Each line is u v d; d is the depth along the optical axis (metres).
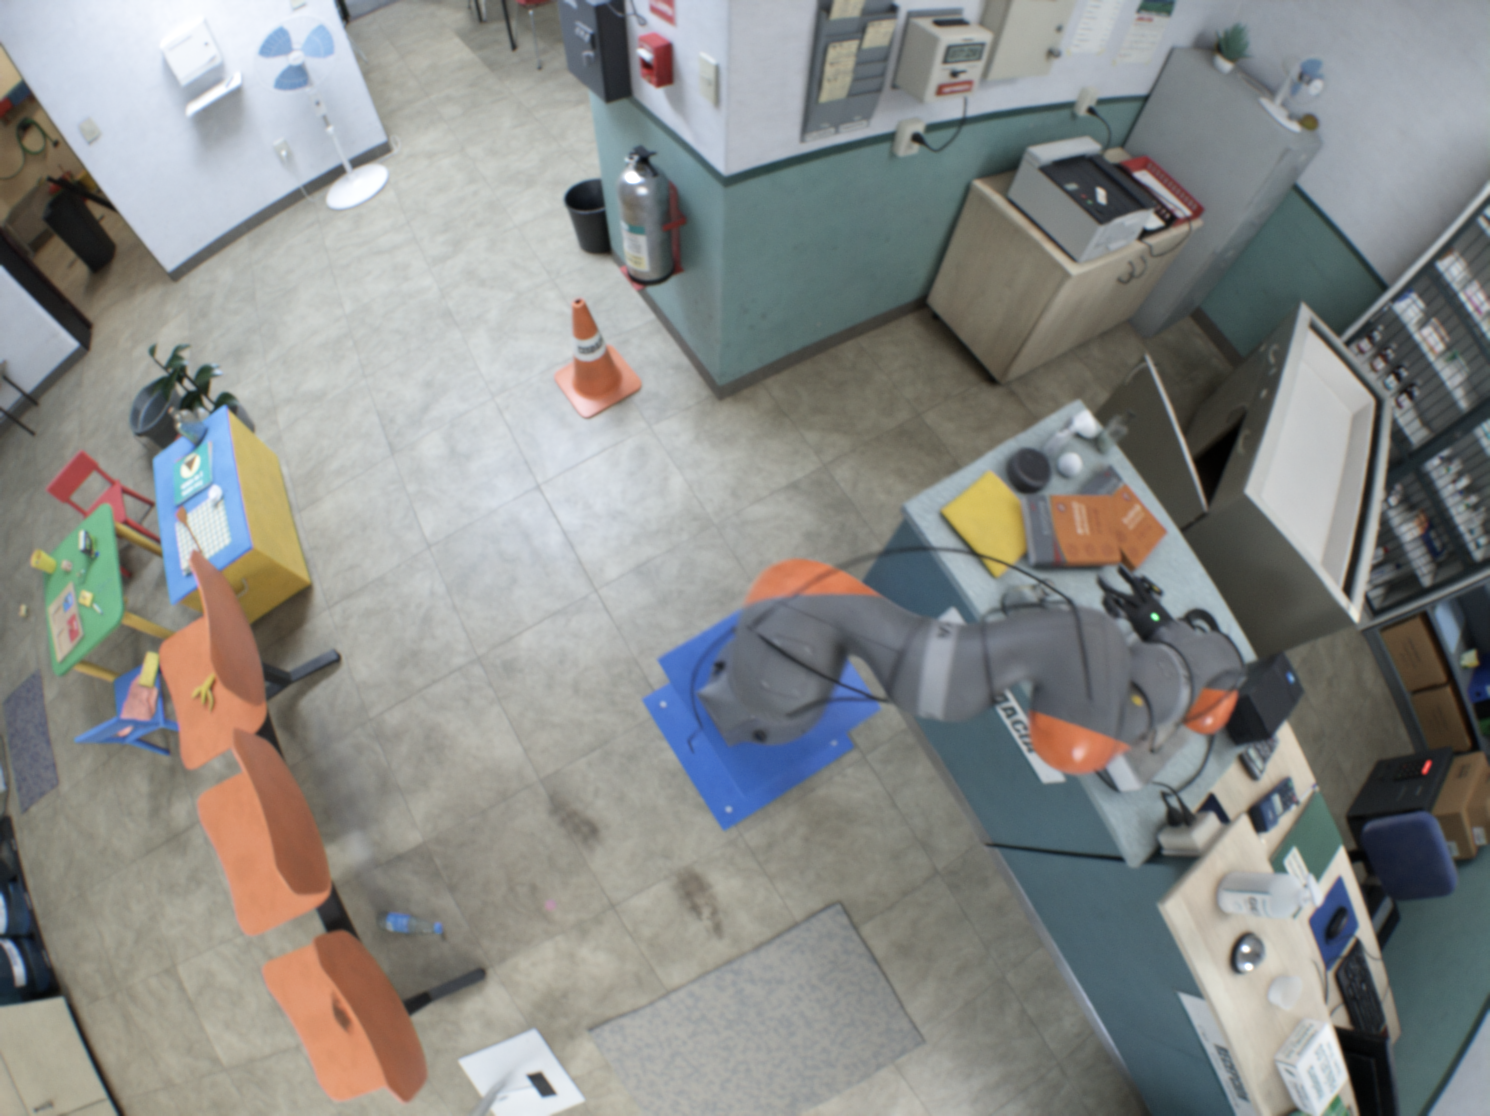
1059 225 1.733
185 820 1.830
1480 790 1.198
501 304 2.586
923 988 1.738
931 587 1.425
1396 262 1.456
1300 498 1.572
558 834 1.901
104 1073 1.368
